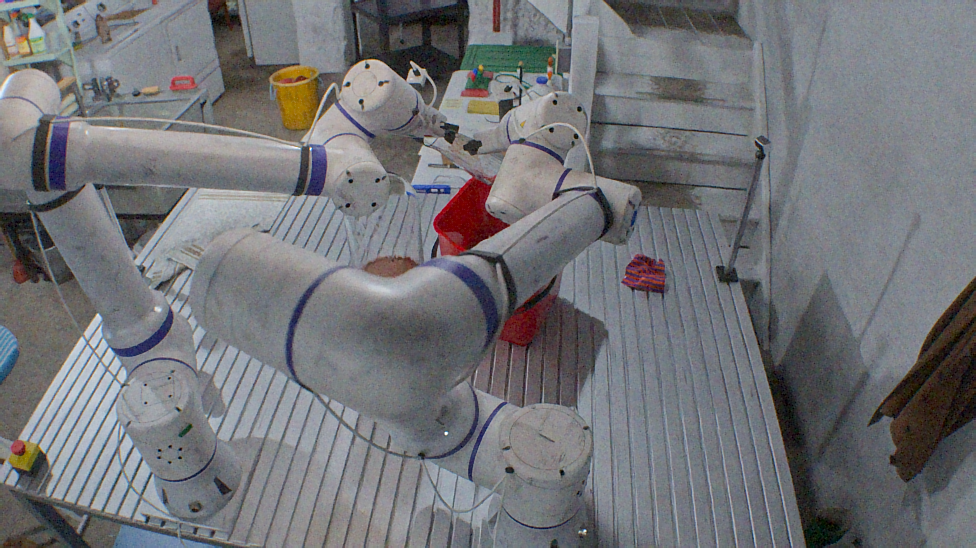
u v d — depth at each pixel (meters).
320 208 2.086
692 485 1.302
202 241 1.906
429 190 2.280
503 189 1.043
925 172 1.514
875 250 1.812
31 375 2.554
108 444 1.351
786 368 2.511
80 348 1.586
